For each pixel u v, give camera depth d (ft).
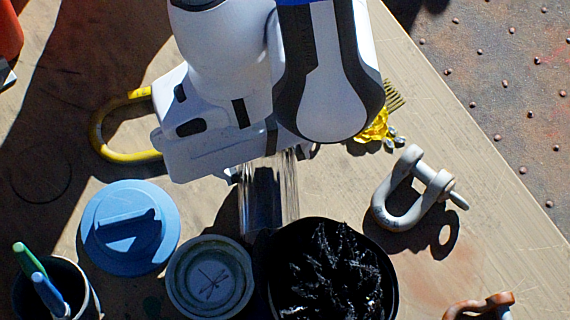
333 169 4.690
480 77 7.874
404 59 4.836
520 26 7.990
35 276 3.827
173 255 4.500
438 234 4.609
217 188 4.665
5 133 4.734
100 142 4.677
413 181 4.675
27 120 4.752
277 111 3.667
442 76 7.876
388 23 4.886
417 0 8.048
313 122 3.629
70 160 4.700
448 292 4.538
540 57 7.920
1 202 4.646
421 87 4.798
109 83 4.801
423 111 4.766
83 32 4.871
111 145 4.719
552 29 7.983
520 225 4.620
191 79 4.011
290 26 3.385
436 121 4.753
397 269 4.566
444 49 7.936
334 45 3.447
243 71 3.873
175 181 4.375
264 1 3.727
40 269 4.079
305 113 3.611
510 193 4.661
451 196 4.553
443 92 4.792
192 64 3.862
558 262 4.575
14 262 4.571
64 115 4.758
